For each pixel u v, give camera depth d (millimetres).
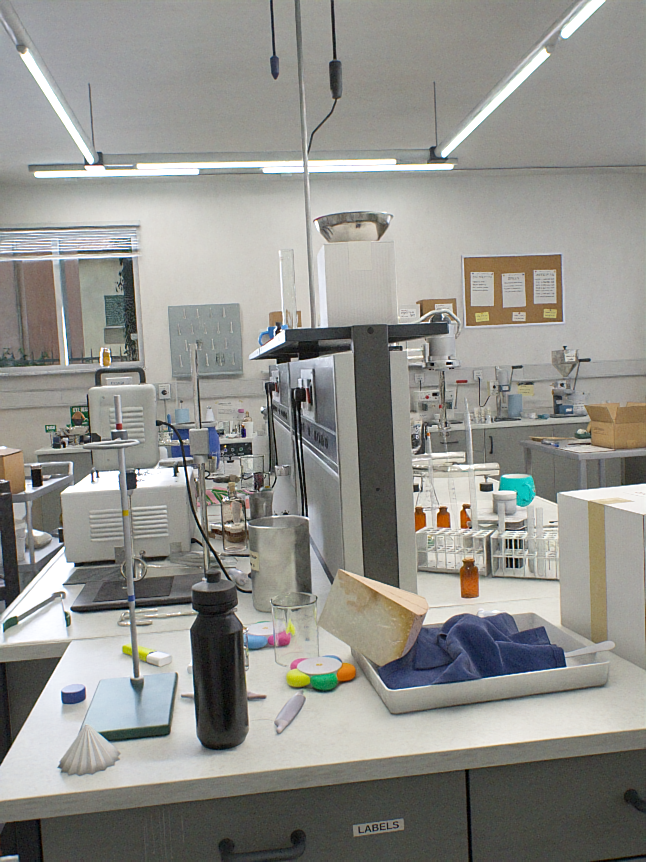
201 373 6677
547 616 1583
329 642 1496
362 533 1641
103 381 6699
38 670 1603
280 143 5671
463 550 1984
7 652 1565
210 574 1092
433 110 5102
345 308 1668
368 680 1306
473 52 4175
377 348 1616
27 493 3917
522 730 1103
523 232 7071
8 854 1593
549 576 1845
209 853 1058
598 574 1397
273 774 1030
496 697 1198
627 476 7244
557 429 6465
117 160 4363
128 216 6630
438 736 1098
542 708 1169
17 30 2661
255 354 3145
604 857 1132
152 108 4796
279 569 1682
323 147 5829
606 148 6261
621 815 1131
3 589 2914
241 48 3973
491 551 1879
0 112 4731
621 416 4582
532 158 6459
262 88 4550
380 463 1633
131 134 5287
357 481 1630
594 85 4782
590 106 5182
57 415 6671
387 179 6884
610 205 7156
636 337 7276
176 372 6750
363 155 4531
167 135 5349
